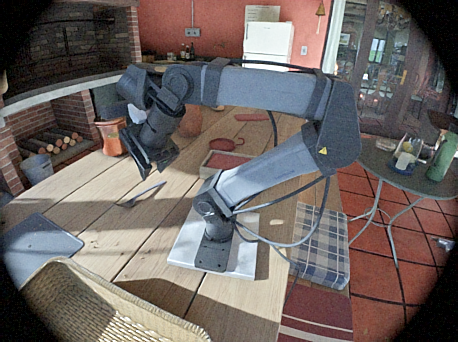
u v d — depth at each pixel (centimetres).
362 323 96.2
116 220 55.4
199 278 42.8
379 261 129.3
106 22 275.1
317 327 53.6
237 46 313.7
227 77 29.5
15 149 171.7
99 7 268.1
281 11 270.0
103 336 30.9
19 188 163.1
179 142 98.6
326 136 28.3
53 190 64.3
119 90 34.8
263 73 28.7
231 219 46.1
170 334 31.0
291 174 35.0
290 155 33.0
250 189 38.8
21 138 229.8
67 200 60.8
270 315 36.7
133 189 67.2
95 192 64.9
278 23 228.7
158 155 42.8
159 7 321.1
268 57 251.3
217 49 326.0
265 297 39.7
